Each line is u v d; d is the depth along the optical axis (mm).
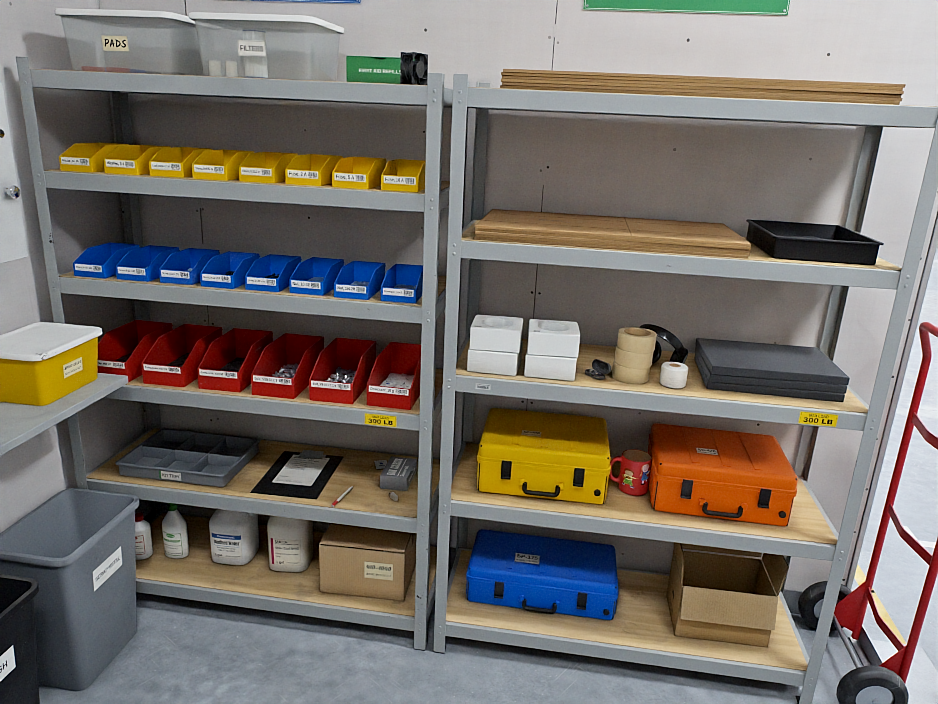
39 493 2352
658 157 2306
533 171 2378
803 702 2288
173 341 2491
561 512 2233
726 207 2321
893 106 1743
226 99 2457
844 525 2085
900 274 1854
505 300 2526
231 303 2166
